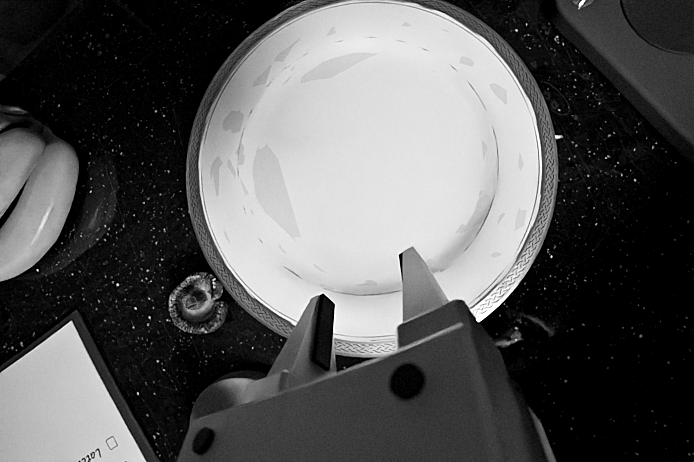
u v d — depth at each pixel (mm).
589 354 216
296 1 257
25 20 1193
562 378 217
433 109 231
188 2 270
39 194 241
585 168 223
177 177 261
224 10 265
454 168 227
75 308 268
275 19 236
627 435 191
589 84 226
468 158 226
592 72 226
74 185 263
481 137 225
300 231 237
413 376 50
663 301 211
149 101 269
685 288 210
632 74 205
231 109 239
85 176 273
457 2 241
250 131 243
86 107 278
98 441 253
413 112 232
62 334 263
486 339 77
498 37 216
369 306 221
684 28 201
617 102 222
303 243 236
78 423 256
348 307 222
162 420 252
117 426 252
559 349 219
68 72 283
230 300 250
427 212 228
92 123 276
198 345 251
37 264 275
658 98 202
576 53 228
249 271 229
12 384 266
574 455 206
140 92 271
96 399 255
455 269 216
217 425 72
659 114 205
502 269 208
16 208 241
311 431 56
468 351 50
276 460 55
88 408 256
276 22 236
